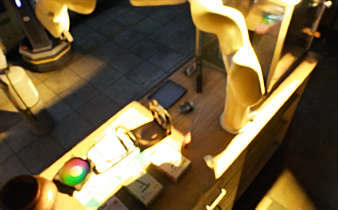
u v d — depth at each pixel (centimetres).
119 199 101.3
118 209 94.9
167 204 98.8
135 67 288.8
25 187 101.4
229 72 85.4
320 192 190.2
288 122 186.5
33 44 271.0
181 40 313.0
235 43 83.7
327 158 206.2
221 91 132.3
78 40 327.8
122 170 108.8
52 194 93.4
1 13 285.8
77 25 349.2
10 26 298.5
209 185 102.3
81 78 283.9
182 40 312.8
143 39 319.5
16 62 309.2
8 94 202.7
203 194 100.5
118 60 298.2
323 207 183.6
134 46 312.2
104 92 268.3
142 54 301.9
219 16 74.2
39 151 229.2
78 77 285.2
